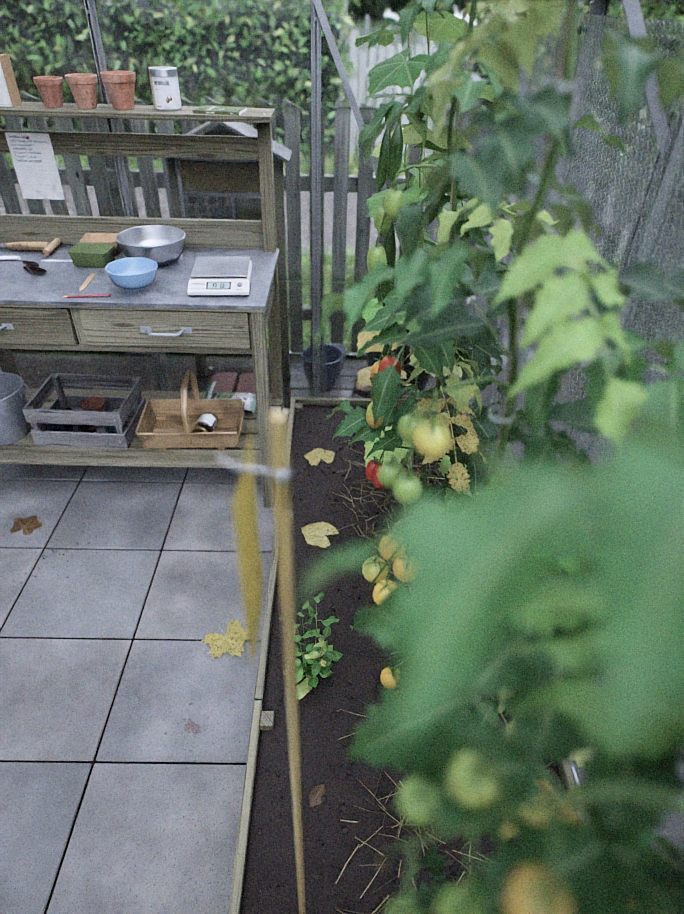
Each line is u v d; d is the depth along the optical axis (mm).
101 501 2382
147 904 1337
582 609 416
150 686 1755
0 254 2128
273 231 2169
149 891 1356
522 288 567
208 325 1881
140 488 2449
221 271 1925
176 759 1590
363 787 1396
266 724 1487
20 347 1938
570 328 543
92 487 2447
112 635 1890
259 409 2087
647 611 145
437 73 597
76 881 1368
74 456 2254
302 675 1538
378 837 1316
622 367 595
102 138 2010
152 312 1854
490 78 836
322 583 1876
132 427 2329
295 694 654
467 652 162
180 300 1852
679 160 1054
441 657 165
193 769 1571
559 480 201
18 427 2293
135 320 1871
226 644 1866
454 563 177
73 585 2044
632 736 314
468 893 290
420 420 769
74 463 2234
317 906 1215
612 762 391
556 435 761
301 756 1448
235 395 2539
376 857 1283
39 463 2234
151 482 2486
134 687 1751
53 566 2108
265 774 1414
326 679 1616
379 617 549
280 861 1273
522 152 507
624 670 140
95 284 1935
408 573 177
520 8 942
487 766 324
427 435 690
